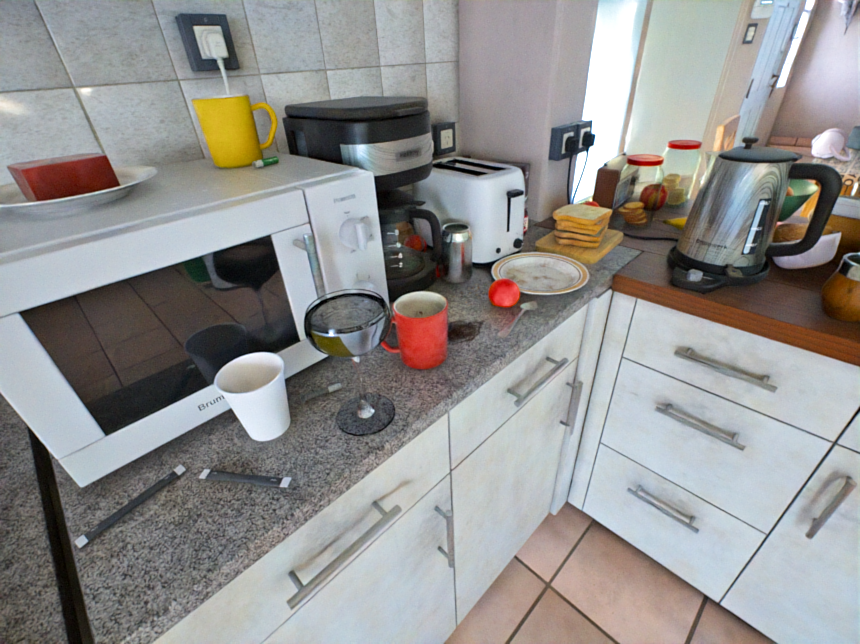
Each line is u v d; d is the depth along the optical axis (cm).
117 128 67.4
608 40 256.3
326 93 89.6
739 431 83.0
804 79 414.0
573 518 137.5
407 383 60.0
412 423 53.4
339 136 65.0
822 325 66.5
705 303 75.5
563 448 112.3
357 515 55.1
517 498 100.9
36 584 40.6
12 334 37.0
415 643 87.6
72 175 48.9
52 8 57.9
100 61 63.2
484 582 106.9
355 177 56.2
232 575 40.3
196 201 48.4
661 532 109.1
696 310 77.2
